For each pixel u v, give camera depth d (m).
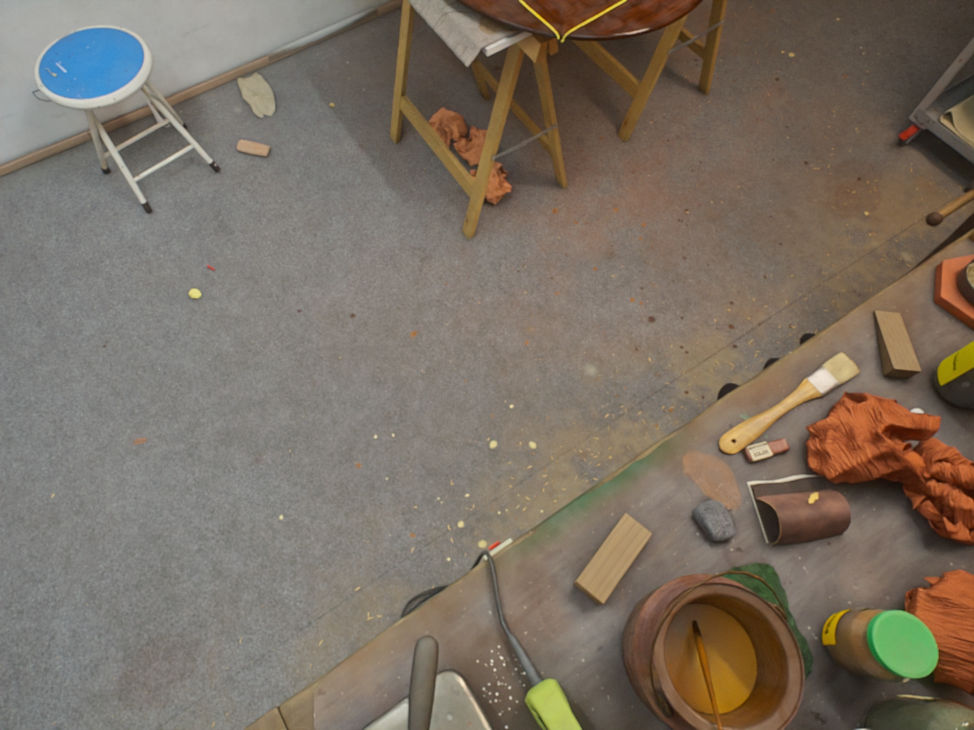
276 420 1.939
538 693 0.795
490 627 0.877
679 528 0.932
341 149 2.387
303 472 1.871
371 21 2.673
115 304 2.112
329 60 2.580
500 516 1.814
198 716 1.614
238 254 2.193
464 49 1.554
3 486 1.861
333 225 2.242
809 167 2.336
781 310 2.090
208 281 2.148
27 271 2.166
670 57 2.576
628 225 2.236
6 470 1.881
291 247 2.204
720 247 2.194
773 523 0.932
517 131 2.420
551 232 2.225
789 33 2.624
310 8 2.503
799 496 0.917
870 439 0.911
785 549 0.919
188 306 2.108
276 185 2.317
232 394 1.976
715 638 0.789
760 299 2.107
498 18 1.514
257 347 2.043
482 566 0.913
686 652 0.785
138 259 2.185
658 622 0.714
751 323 2.070
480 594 0.896
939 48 2.576
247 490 1.850
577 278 2.146
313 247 2.204
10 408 1.961
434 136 2.155
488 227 2.236
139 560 1.772
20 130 2.262
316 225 2.243
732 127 2.420
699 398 1.962
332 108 2.473
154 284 2.143
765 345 2.037
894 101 2.464
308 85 2.523
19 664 1.669
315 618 1.705
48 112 2.266
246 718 1.611
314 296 2.122
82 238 2.221
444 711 0.776
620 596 0.893
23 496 1.849
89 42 1.960
